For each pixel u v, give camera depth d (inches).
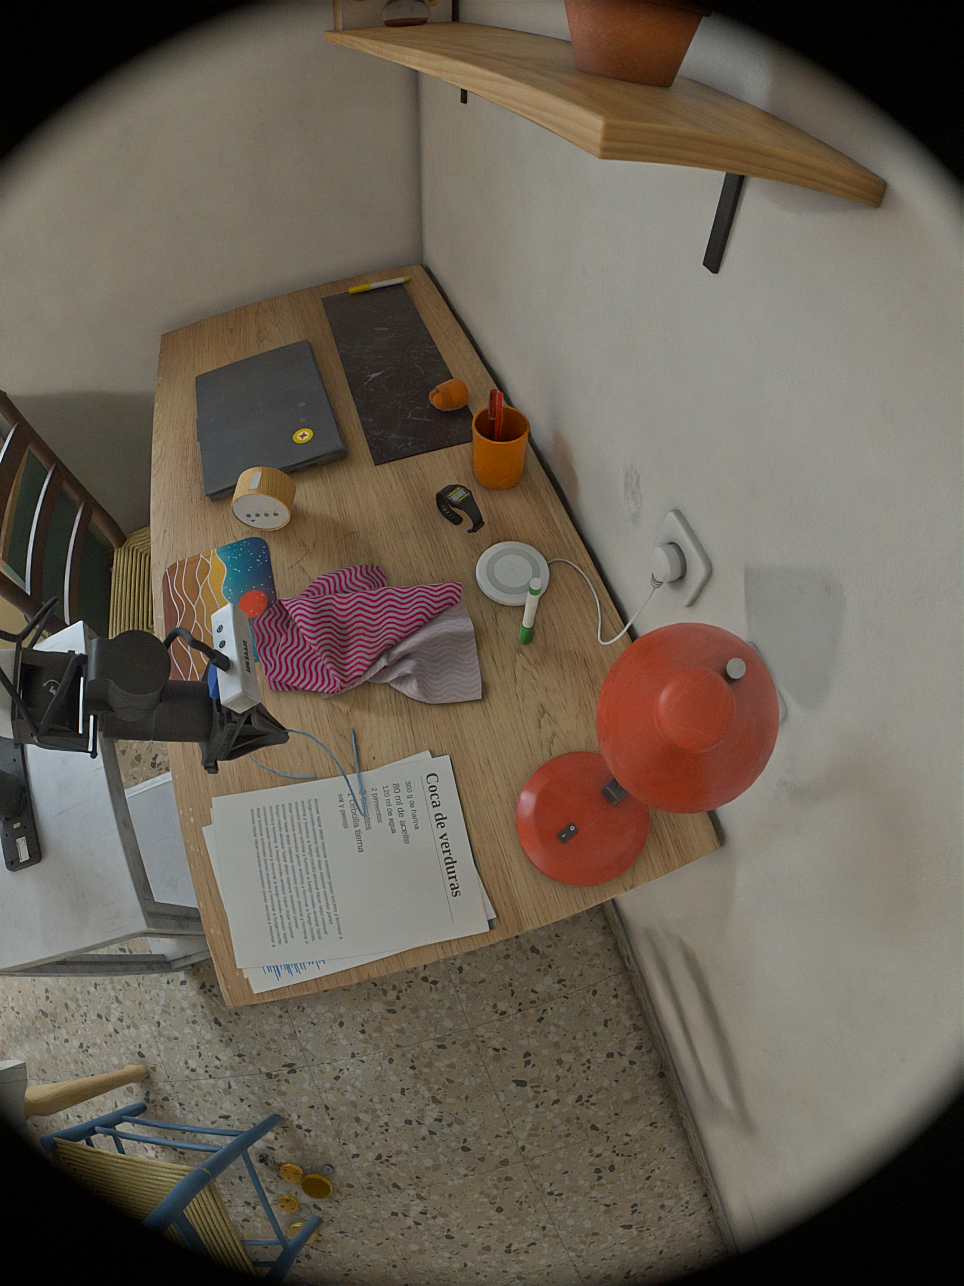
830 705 16.98
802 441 14.97
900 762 13.96
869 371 11.39
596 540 32.65
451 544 32.96
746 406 16.92
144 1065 41.61
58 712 16.13
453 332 41.87
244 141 31.43
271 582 31.73
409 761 27.56
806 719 18.46
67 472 38.35
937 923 12.40
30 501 45.54
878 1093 14.45
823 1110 18.51
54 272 33.39
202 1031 44.26
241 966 22.90
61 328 38.39
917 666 12.73
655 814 26.56
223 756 21.69
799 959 20.85
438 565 32.35
